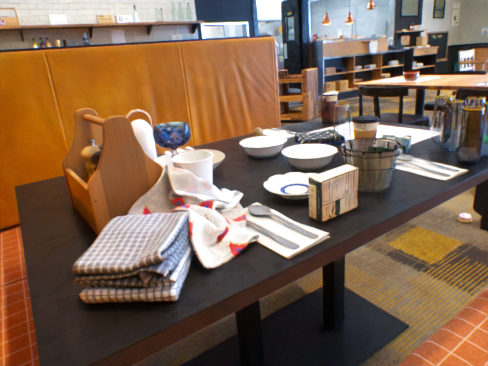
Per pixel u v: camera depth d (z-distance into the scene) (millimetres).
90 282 503
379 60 8158
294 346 1337
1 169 1448
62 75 1499
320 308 1523
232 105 1993
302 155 1092
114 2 5080
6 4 4406
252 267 568
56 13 4719
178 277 515
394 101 6884
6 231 1512
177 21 5382
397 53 8670
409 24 8931
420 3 8996
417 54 8554
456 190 824
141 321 469
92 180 659
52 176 1562
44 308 511
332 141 1221
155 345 450
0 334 910
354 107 6583
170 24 5444
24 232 766
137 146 697
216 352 1341
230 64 1930
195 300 501
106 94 1609
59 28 4699
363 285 1658
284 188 865
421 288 1601
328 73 7306
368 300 1556
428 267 1745
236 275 551
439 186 816
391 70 8804
